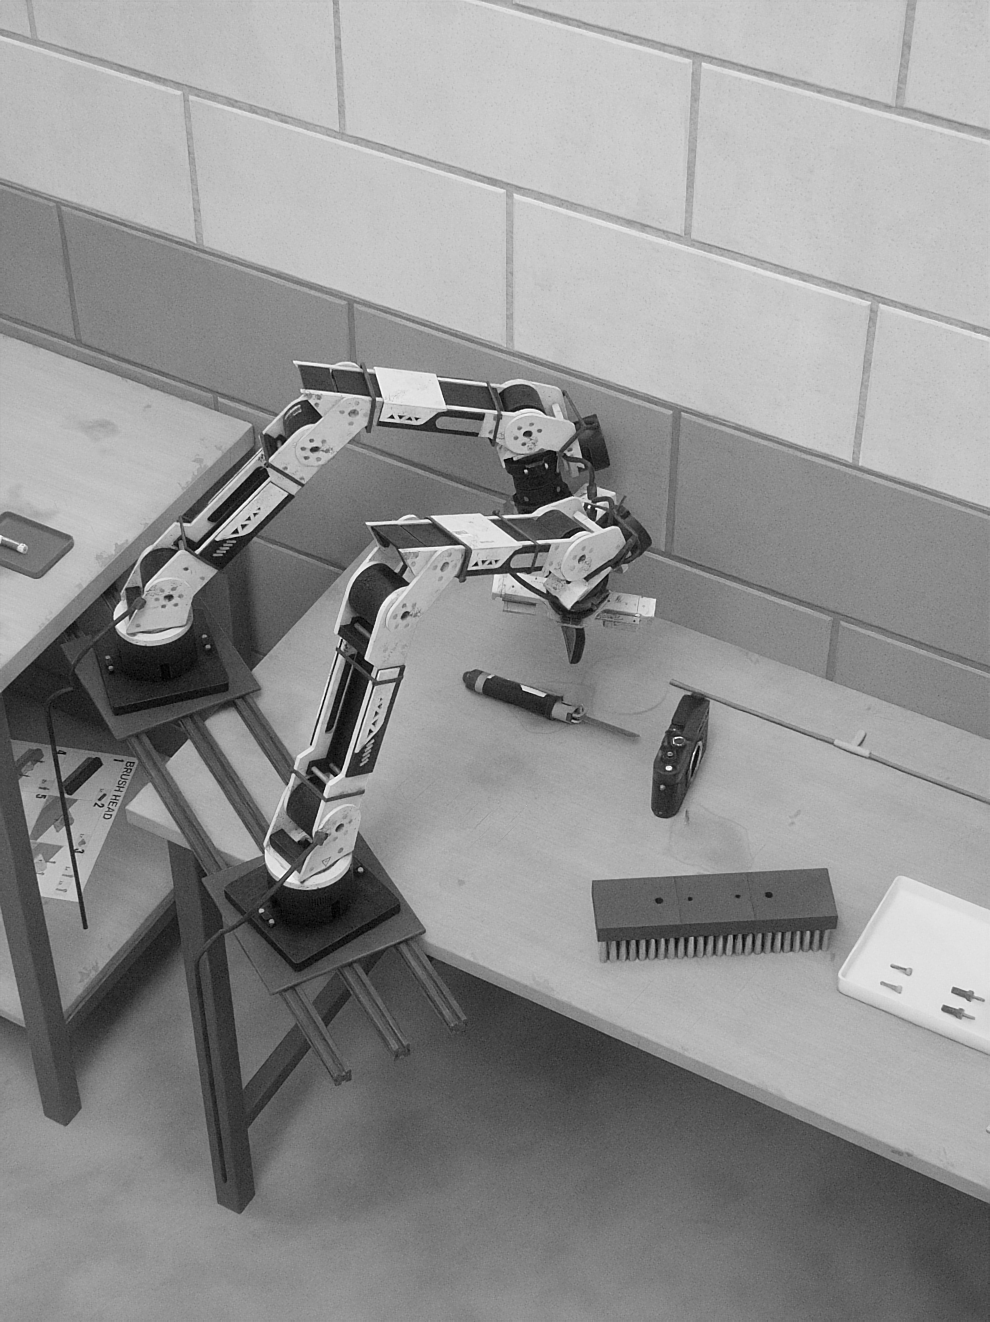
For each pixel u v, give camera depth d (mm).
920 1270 3335
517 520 2628
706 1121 3516
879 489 2787
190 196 3069
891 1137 2518
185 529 2897
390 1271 3341
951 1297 3304
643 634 3072
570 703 2984
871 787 2877
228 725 2961
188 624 2931
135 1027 3648
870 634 2931
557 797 2870
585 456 2878
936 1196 3421
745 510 2911
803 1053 2596
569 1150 3482
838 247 2614
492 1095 3553
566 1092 3556
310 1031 2597
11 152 3186
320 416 2786
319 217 2977
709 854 2803
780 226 2636
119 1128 3516
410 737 2944
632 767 2904
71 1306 3306
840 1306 3296
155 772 2876
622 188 2714
